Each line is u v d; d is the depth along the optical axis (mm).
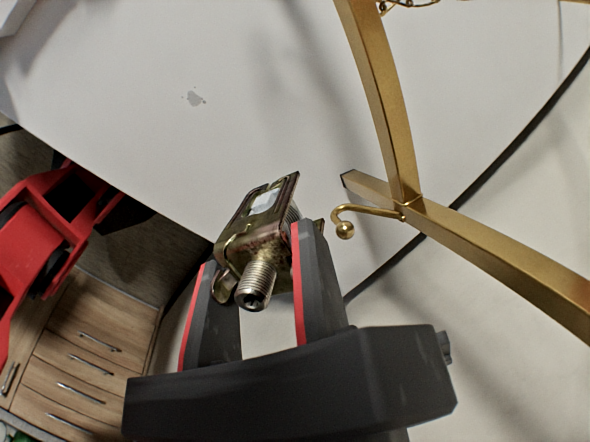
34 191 389
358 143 209
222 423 58
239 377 65
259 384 62
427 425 178
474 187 264
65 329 935
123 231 1125
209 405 63
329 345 60
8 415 489
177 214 236
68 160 582
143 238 1154
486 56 165
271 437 51
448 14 148
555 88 173
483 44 159
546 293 63
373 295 316
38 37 129
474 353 184
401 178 132
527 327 156
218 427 58
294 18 153
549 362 127
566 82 189
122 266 1246
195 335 100
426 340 60
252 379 63
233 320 124
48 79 151
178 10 143
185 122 190
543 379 125
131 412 73
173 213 235
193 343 97
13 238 317
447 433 161
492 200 238
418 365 55
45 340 831
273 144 206
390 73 104
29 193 389
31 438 560
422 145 211
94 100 170
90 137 187
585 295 51
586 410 84
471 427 149
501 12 141
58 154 724
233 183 223
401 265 304
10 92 147
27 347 746
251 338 495
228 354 109
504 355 161
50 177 429
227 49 163
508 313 176
